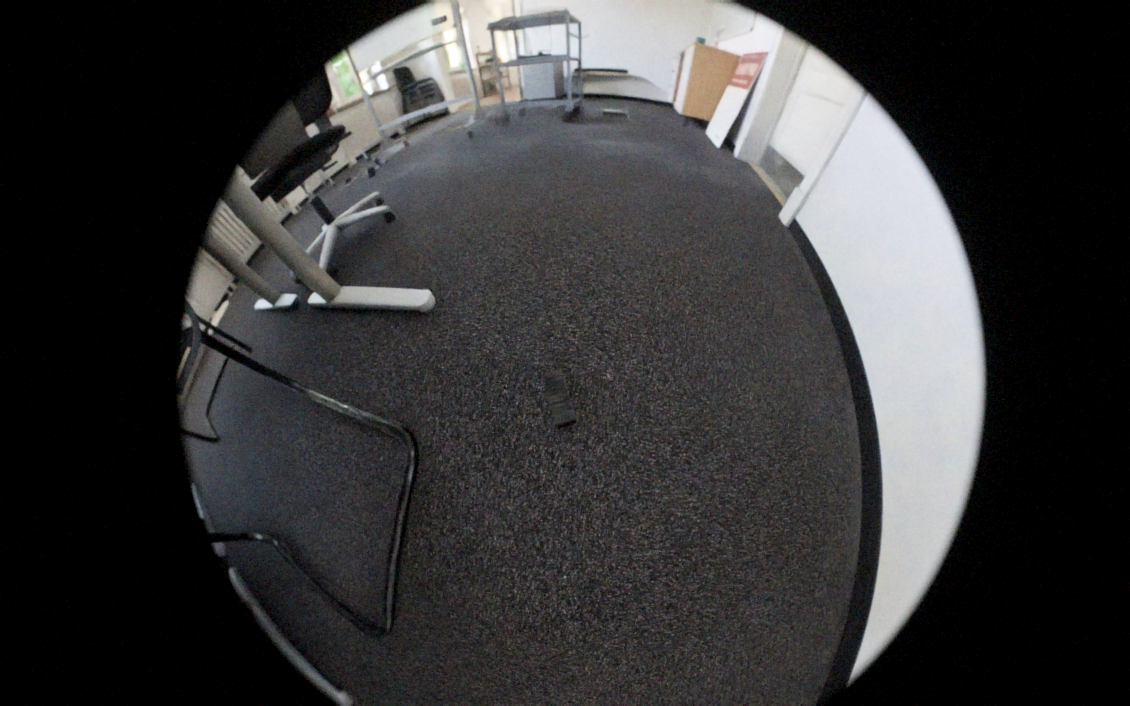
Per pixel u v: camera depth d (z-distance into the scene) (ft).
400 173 3.436
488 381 1.490
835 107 1.074
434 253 2.032
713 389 1.459
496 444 1.339
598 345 1.582
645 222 2.152
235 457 1.111
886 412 1.032
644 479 1.261
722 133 3.550
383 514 1.136
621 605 0.984
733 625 0.867
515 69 11.381
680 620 0.922
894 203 0.740
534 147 3.275
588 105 5.730
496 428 1.375
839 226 1.476
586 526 1.167
